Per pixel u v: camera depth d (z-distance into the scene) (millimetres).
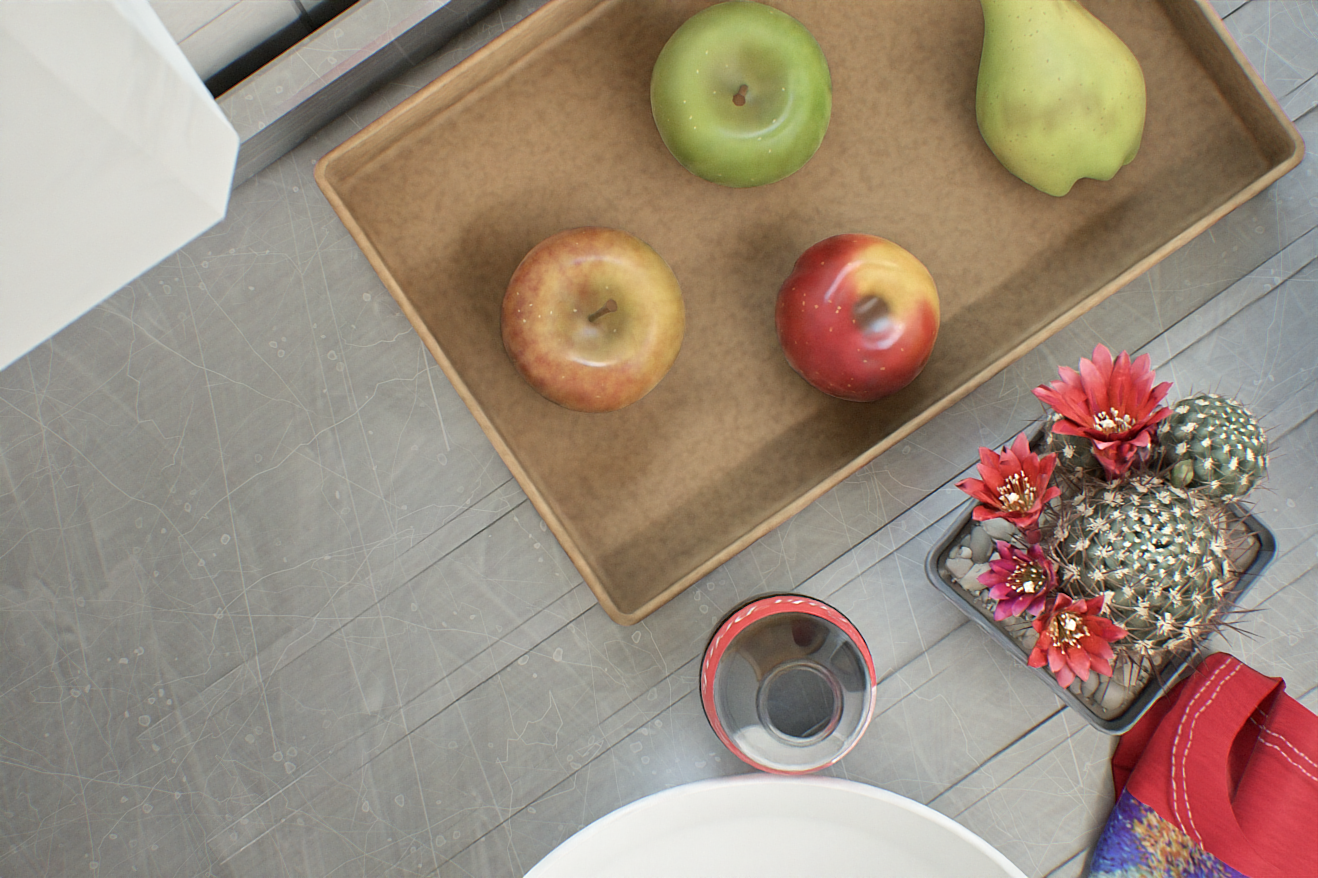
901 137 958
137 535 955
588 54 960
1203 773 922
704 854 914
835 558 954
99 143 439
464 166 958
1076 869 945
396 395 958
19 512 956
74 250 493
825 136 958
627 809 858
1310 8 964
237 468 956
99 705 952
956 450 956
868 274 901
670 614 953
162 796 950
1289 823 925
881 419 952
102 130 433
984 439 956
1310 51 963
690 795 862
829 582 951
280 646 950
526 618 953
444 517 955
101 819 950
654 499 951
